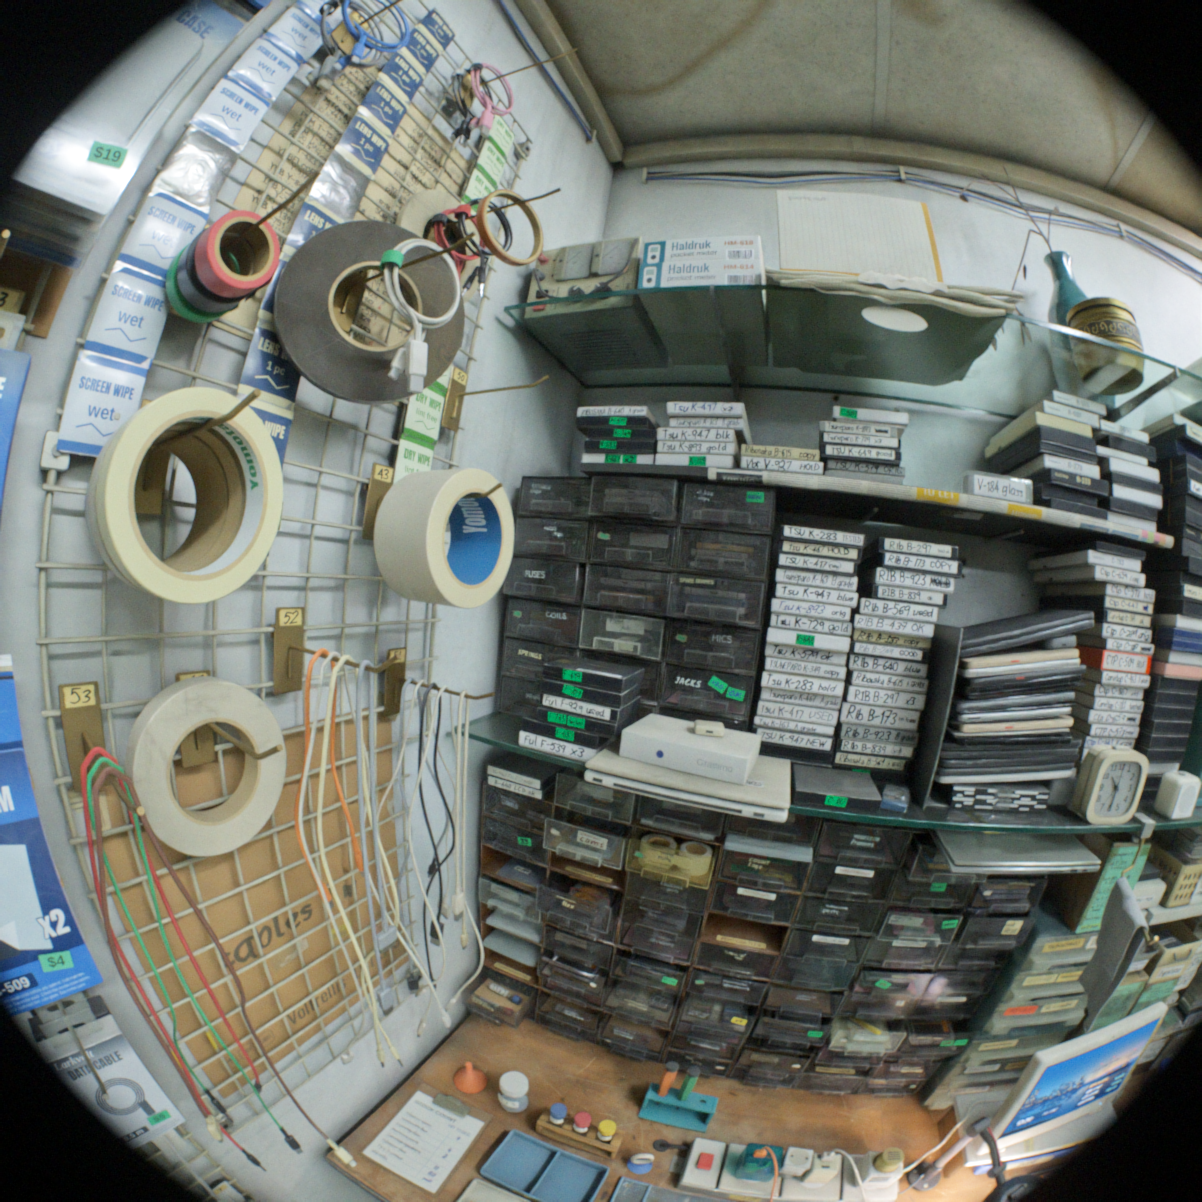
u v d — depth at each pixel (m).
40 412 0.137
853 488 0.492
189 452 0.214
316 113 0.221
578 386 0.835
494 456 0.627
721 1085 0.507
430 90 0.331
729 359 0.605
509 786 0.638
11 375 0.093
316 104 0.218
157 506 0.221
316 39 0.170
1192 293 0.362
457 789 0.436
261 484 0.208
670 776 0.451
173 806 0.213
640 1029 0.596
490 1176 0.300
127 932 0.181
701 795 0.431
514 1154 0.354
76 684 0.170
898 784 0.486
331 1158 0.264
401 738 0.449
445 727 0.592
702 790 0.426
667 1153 0.373
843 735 0.504
